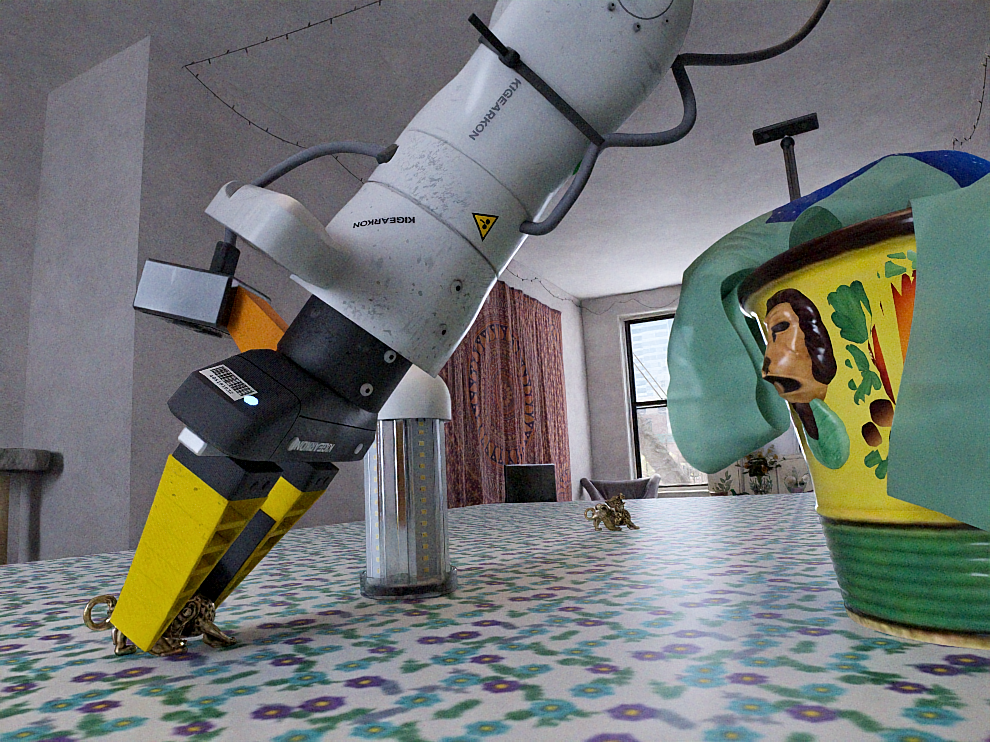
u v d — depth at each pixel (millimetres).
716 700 190
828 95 3199
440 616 329
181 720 193
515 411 5074
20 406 2610
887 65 2950
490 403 4806
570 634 279
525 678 222
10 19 2358
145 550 245
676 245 5376
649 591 366
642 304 6713
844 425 249
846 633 251
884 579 241
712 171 4024
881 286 227
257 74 2830
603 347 6865
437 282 255
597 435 6788
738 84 3085
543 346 5856
